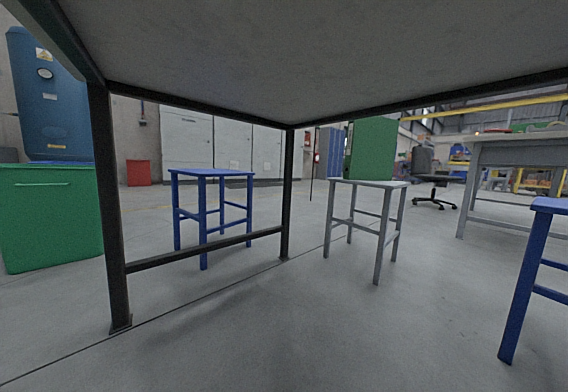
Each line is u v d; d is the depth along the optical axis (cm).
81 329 49.1
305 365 43.5
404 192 88.2
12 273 68.2
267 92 44.1
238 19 21.7
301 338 50.2
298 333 51.6
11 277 67.1
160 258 54.1
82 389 36.8
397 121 85.4
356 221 160.0
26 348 43.7
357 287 72.7
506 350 46.5
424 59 27.4
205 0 19.3
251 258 89.6
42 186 69.1
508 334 46.1
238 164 363.5
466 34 21.9
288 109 57.2
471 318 60.5
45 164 82.1
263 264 85.0
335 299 65.5
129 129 279.5
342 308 61.6
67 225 75.2
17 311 53.4
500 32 21.3
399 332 53.8
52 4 19.0
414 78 33.2
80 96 207.8
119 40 27.1
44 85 186.1
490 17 19.4
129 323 51.1
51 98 189.8
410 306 64.3
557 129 99.3
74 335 47.4
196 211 162.0
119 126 271.6
